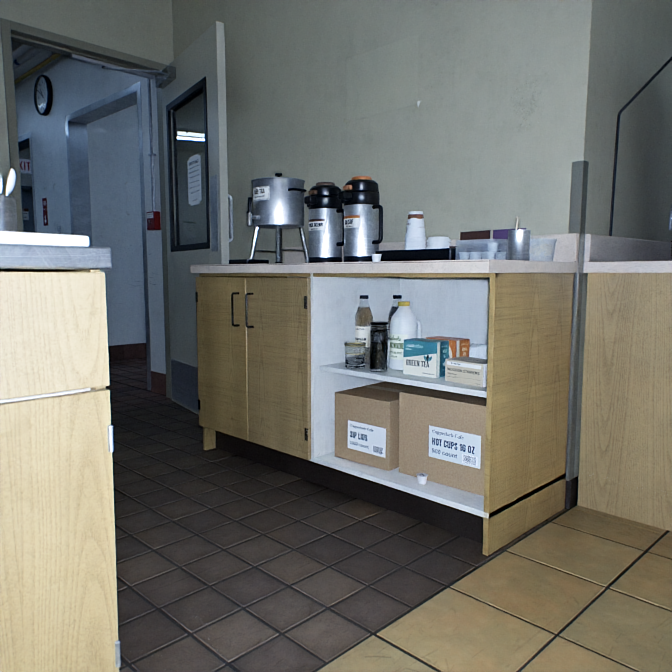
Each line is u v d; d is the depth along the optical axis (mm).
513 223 2292
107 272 5862
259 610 1542
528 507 2011
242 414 2654
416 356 2116
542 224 2212
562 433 2157
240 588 1650
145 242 4309
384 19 2653
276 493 2357
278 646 1396
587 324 2168
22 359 905
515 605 1570
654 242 2603
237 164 3482
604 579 1706
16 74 5809
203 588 1654
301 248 3117
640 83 2399
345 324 2440
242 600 1590
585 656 1366
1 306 880
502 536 1898
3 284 879
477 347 2249
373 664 1332
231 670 1313
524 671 1313
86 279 963
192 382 3673
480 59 2340
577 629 1468
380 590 1641
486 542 1839
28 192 9052
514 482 1928
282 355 2427
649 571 1754
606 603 1583
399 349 2236
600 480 2179
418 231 2452
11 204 1189
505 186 2304
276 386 2470
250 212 2754
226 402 2735
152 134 4103
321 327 2345
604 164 2220
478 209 2394
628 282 2059
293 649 1385
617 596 1618
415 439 2131
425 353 2090
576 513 2170
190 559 1817
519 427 1924
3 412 893
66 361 951
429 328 2577
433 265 1843
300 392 2366
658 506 2049
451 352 2139
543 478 2075
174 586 1662
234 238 3558
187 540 1945
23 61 5249
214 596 1609
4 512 905
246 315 2516
